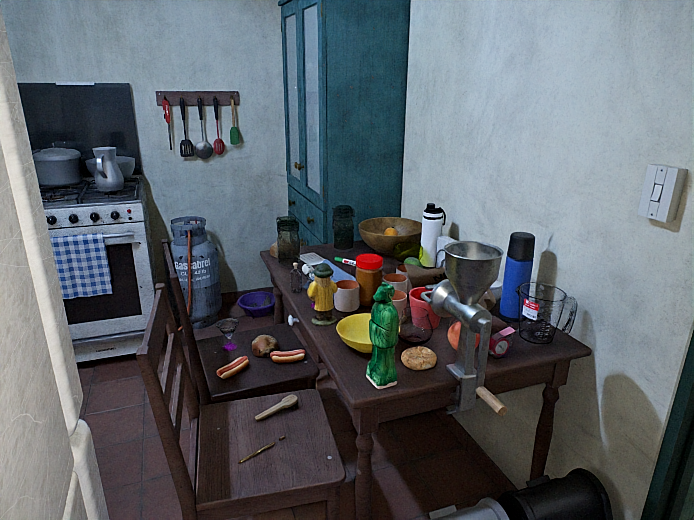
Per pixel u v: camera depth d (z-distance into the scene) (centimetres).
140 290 249.5
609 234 124.1
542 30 137.5
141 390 238.6
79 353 250.1
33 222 28.8
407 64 211.9
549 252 144.7
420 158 211.2
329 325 143.8
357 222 228.2
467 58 171.7
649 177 108.5
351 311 151.8
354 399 110.6
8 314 22.8
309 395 161.5
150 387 106.5
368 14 199.4
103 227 233.7
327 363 125.3
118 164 253.0
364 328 138.0
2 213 23.6
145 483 183.9
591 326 132.9
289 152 270.4
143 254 244.2
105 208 231.9
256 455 135.5
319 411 153.7
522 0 143.5
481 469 191.8
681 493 119.6
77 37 254.9
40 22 247.5
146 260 245.7
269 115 301.4
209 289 290.5
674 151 105.9
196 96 282.0
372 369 116.3
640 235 115.9
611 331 126.9
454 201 189.8
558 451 150.7
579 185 131.3
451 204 192.1
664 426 115.8
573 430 143.7
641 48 110.3
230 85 288.1
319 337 137.1
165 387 117.3
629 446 125.7
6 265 23.3
